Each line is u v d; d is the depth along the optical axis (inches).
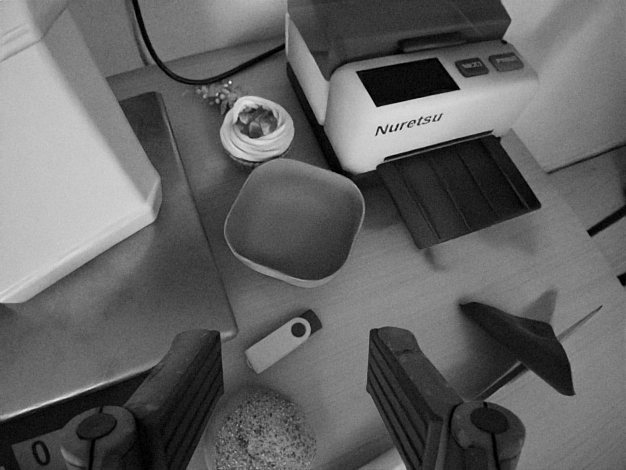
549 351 9.38
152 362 9.15
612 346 11.64
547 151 47.09
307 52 12.19
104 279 9.99
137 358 9.17
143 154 9.26
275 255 12.09
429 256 12.68
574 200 50.64
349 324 11.49
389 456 9.07
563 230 13.52
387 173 11.88
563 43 26.40
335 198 12.62
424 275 12.36
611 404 10.78
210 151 14.00
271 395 9.64
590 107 39.60
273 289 11.82
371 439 10.11
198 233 10.78
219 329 9.63
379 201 13.51
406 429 3.38
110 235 9.60
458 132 12.03
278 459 8.55
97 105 7.03
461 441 2.70
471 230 11.19
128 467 2.61
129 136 8.44
